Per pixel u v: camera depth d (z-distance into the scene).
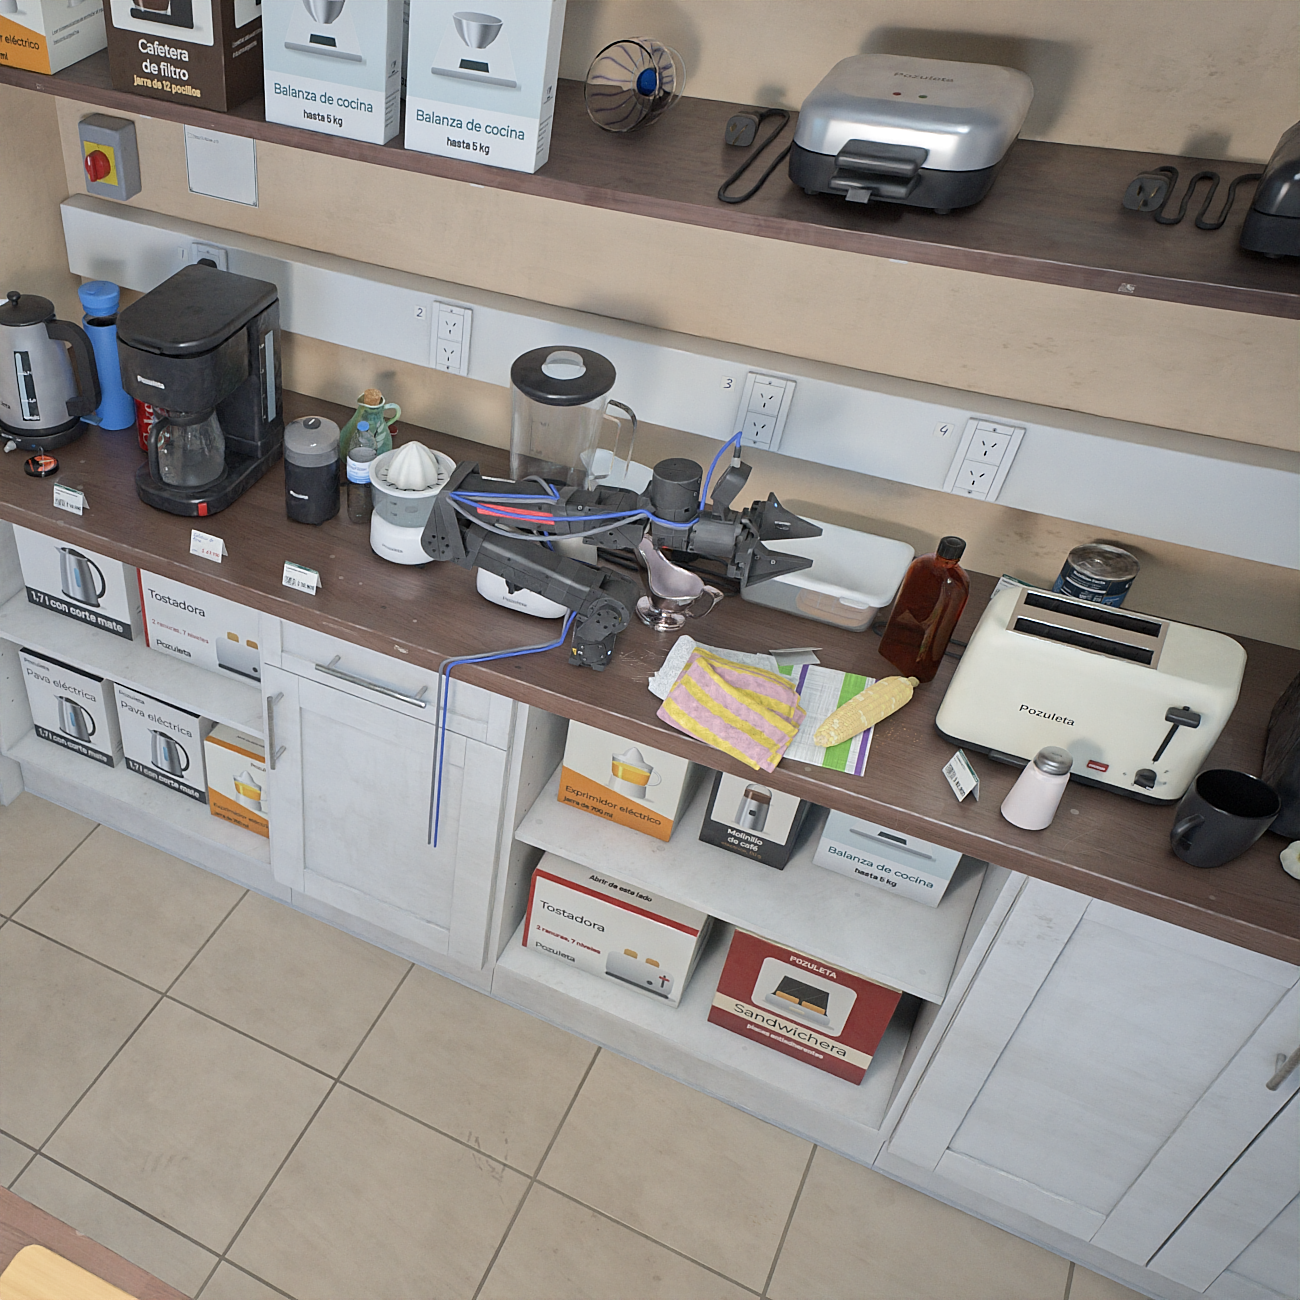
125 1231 2.387
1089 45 1.723
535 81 1.732
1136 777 1.765
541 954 2.582
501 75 1.750
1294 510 1.860
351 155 1.914
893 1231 2.363
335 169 2.323
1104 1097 2.003
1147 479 1.920
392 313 2.362
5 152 2.472
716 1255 2.334
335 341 2.458
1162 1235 2.101
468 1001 2.713
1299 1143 1.876
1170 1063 1.908
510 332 2.267
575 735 2.264
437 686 2.180
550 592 1.972
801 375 2.069
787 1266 2.320
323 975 2.768
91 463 2.477
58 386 2.449
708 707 1.904
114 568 2.620
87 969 2.794
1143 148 1.756
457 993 2.728
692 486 1.781
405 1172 2.452
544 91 1.740
